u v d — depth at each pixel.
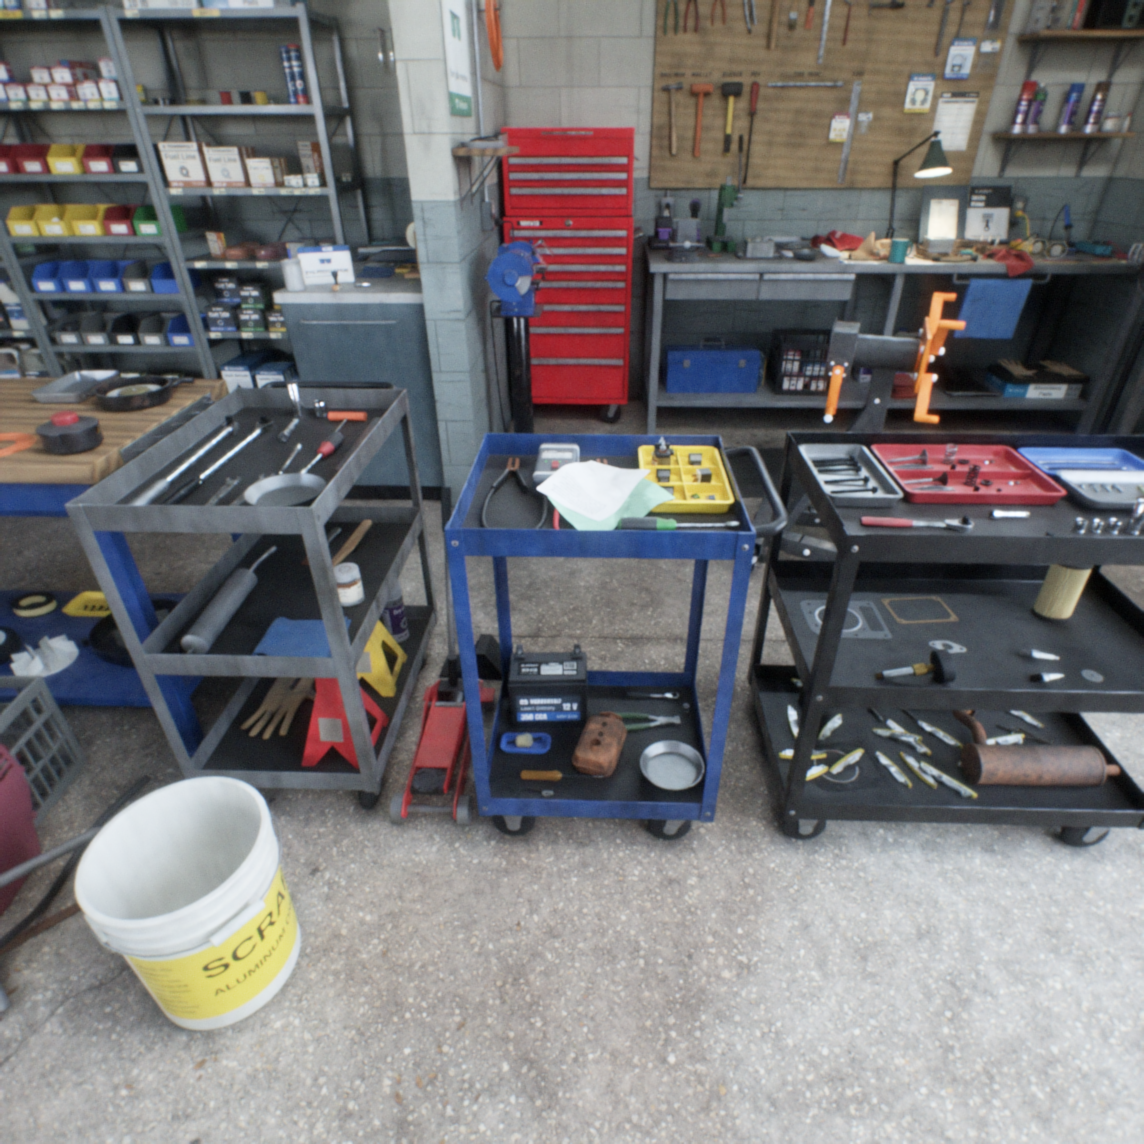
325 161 3.390
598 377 3.837
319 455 1.523
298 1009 1.337
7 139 3.779
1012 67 3.466
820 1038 1.292
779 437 3.842
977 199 3.657
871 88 3.515
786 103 3.560
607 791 1.622
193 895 1.450
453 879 1.569
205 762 1.700
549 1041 1.289
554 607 2.469
